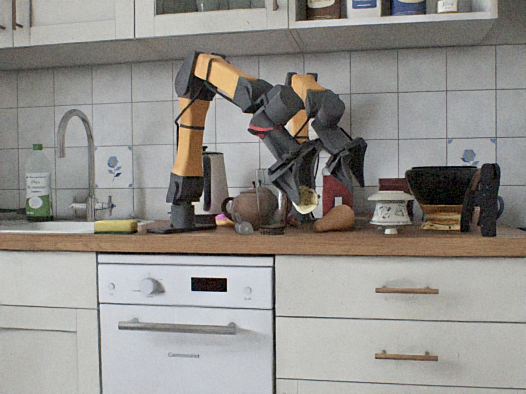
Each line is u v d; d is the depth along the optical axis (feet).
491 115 5.935
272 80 6.352
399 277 4.333
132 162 6.704
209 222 5.692
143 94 6.642
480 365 4.246
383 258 4.350
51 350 4.939
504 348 4.208
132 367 4.766
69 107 6.825
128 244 4.670
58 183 6.891
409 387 4.352
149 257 4.703
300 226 5.268
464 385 4.273
